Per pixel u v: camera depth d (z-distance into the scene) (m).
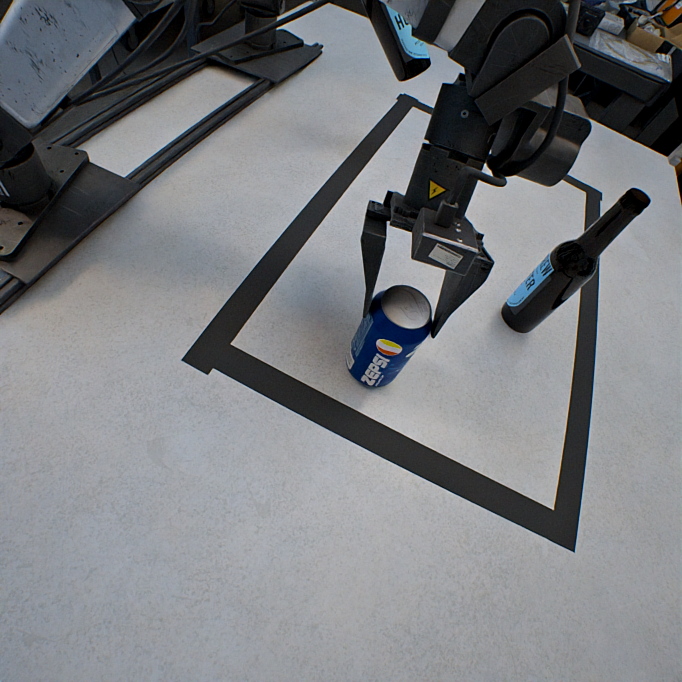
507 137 0.307
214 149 0.606
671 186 0.874
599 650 0.358
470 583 0.369
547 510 0.420
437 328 0.363
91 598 0.306
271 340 0.459
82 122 0.557
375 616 0.341
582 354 0.543
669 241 0.748
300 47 0.785
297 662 0.312
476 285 0.338
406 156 0.691
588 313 0.588
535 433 0.466
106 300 0.443
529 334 0.541
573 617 0.369
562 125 0.287
